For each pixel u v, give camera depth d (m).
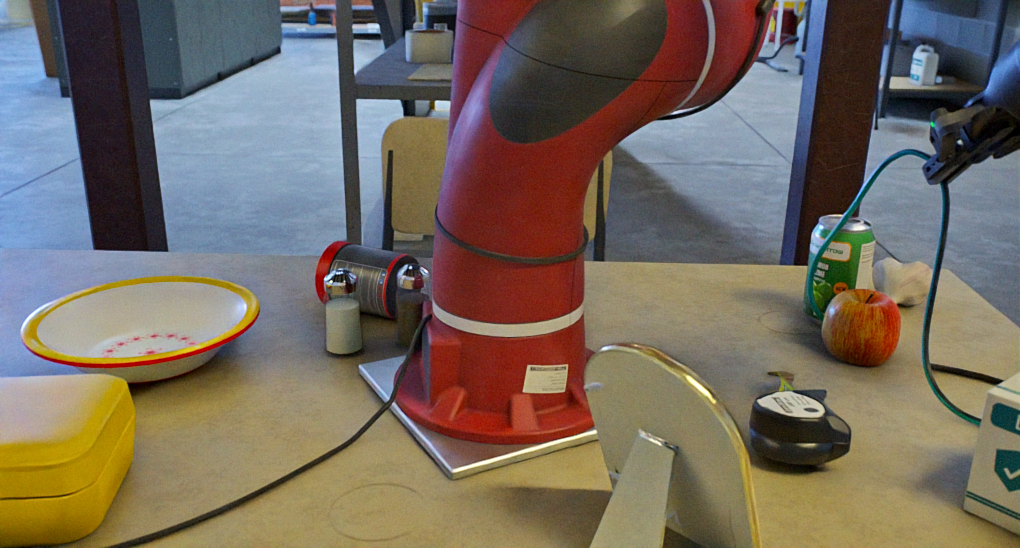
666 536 0.665
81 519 0.642
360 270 1.002
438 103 6.616
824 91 1.505
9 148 5.093
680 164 4.954
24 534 0.635
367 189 4.389
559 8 0.661
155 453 0.760
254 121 5.904
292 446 0.773
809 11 8.027
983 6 6.474
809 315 1.028
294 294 1.096
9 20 11.904
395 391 0.804
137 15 1.573
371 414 0.826
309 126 5.778
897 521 0.686
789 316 1.053
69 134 5.458
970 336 1.007
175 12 6.407
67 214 3.940
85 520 0.645
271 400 0.848
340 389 0.870
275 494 0.707
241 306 0.946
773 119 6.208
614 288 1.129
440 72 2.141
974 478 0.688
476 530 0.668
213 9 7.158
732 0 0.749
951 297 1.116
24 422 0.656
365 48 9.651
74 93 1.540
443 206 0.755
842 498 0.713
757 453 0.773
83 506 0.638
